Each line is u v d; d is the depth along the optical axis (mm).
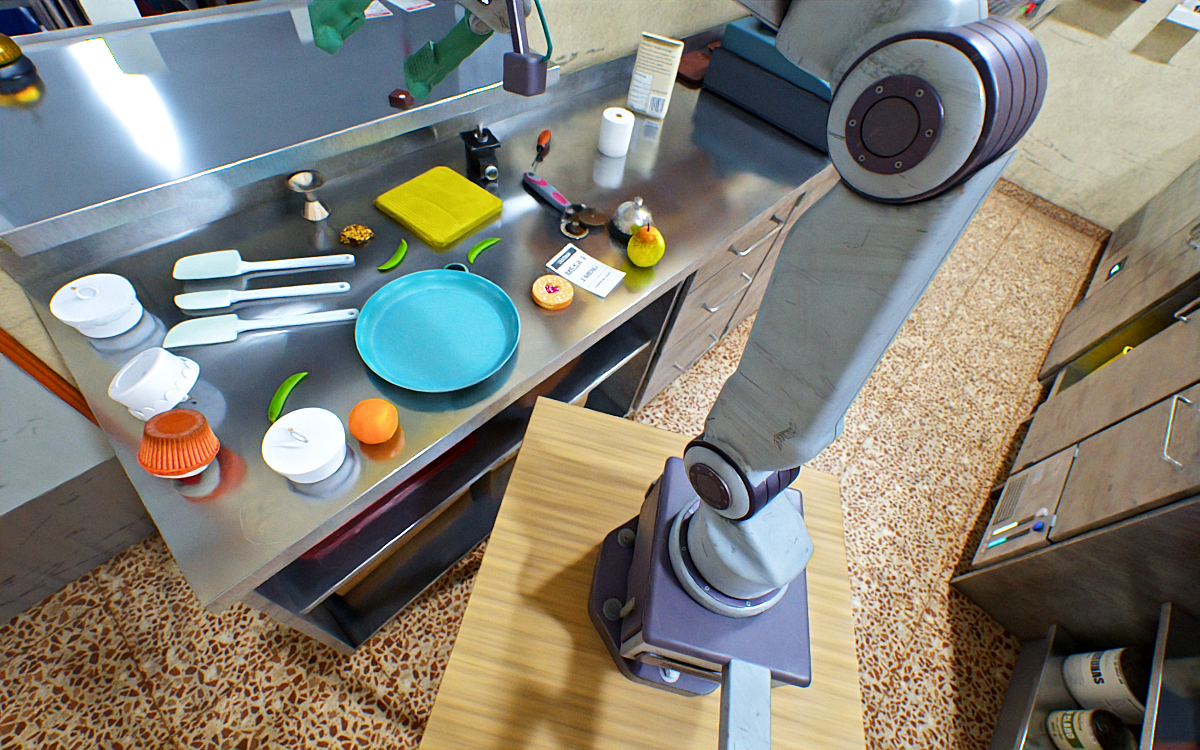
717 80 1399
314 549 927
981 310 2441
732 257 1282
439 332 781
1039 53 203
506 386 746
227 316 745
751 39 1291
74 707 1140
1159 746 975
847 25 217
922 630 1496
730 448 398
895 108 204
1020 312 2472
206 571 551
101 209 638
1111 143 2739
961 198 212
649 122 1280
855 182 233
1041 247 2855
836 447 1847
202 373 692
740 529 432
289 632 1280
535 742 585
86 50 836
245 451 636
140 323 726
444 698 599
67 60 811
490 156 1028
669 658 529
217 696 1186
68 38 851
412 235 913
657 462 825
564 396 1201
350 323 777
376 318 778
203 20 950
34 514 1083
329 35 359
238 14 983
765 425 357
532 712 602
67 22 1817
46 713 1128
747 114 1380
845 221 252
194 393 673
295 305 783
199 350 713
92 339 701
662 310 1262
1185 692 1043
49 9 1764
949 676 1429
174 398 617
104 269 775
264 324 744
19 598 1190
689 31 1529
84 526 1193
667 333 1328
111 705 1151
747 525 431
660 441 849
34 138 690
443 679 610
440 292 832
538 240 951
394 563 1281
